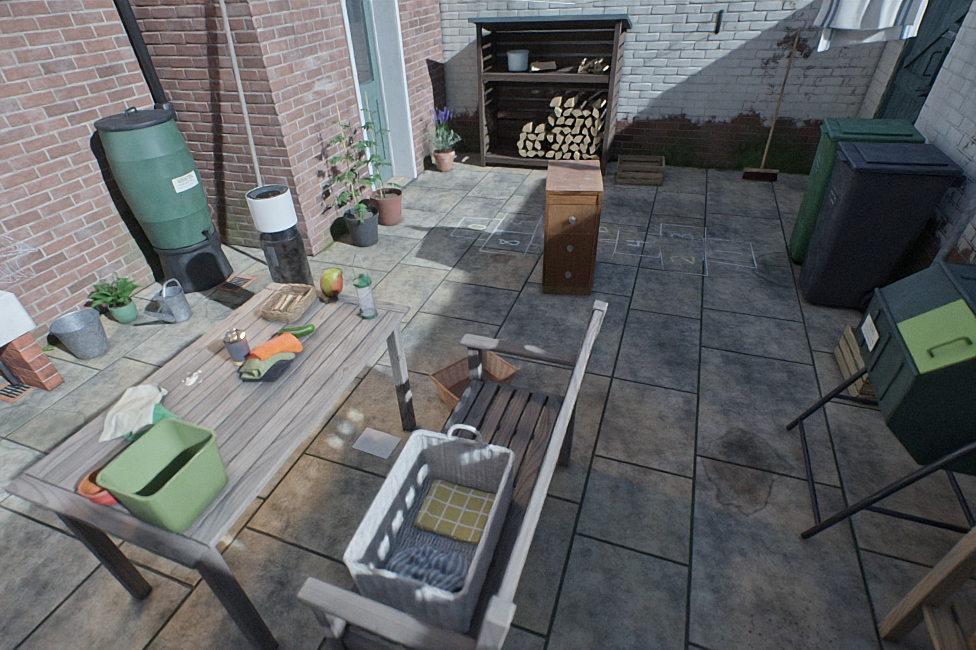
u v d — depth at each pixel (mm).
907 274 3277
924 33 3886
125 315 3582
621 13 5010
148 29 3611
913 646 1735
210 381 1915
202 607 1968
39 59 3132
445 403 2809
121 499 1346
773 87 4920
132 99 3690
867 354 1924
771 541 2059
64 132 3323
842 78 4699
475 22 4984
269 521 2263
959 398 1555
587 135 5327
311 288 2340
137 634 1900
